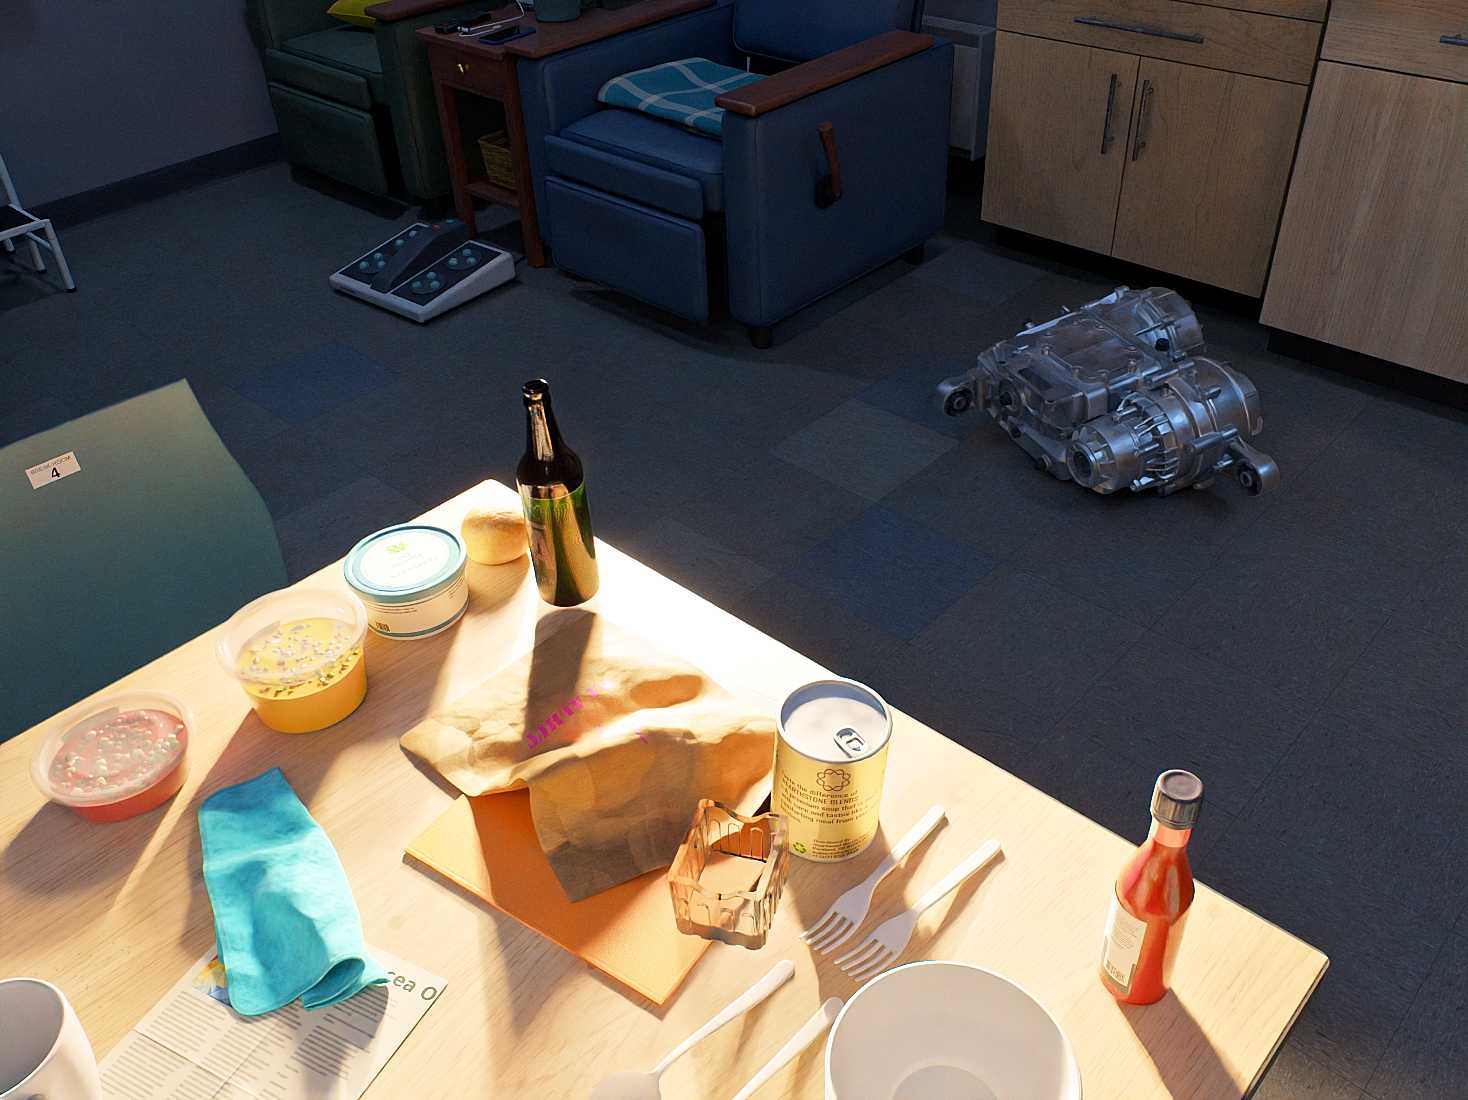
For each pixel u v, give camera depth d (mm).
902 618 2267
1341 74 2539
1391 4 2420
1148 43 2905
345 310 3379
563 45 3152
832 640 2225
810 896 890
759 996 823
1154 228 3109
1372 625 2204
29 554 1347
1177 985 822
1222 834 1846
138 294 3510
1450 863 1790
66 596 1383
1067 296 3285
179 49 3947
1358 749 1971
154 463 1414
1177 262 3109
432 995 836
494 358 3126
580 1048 802
